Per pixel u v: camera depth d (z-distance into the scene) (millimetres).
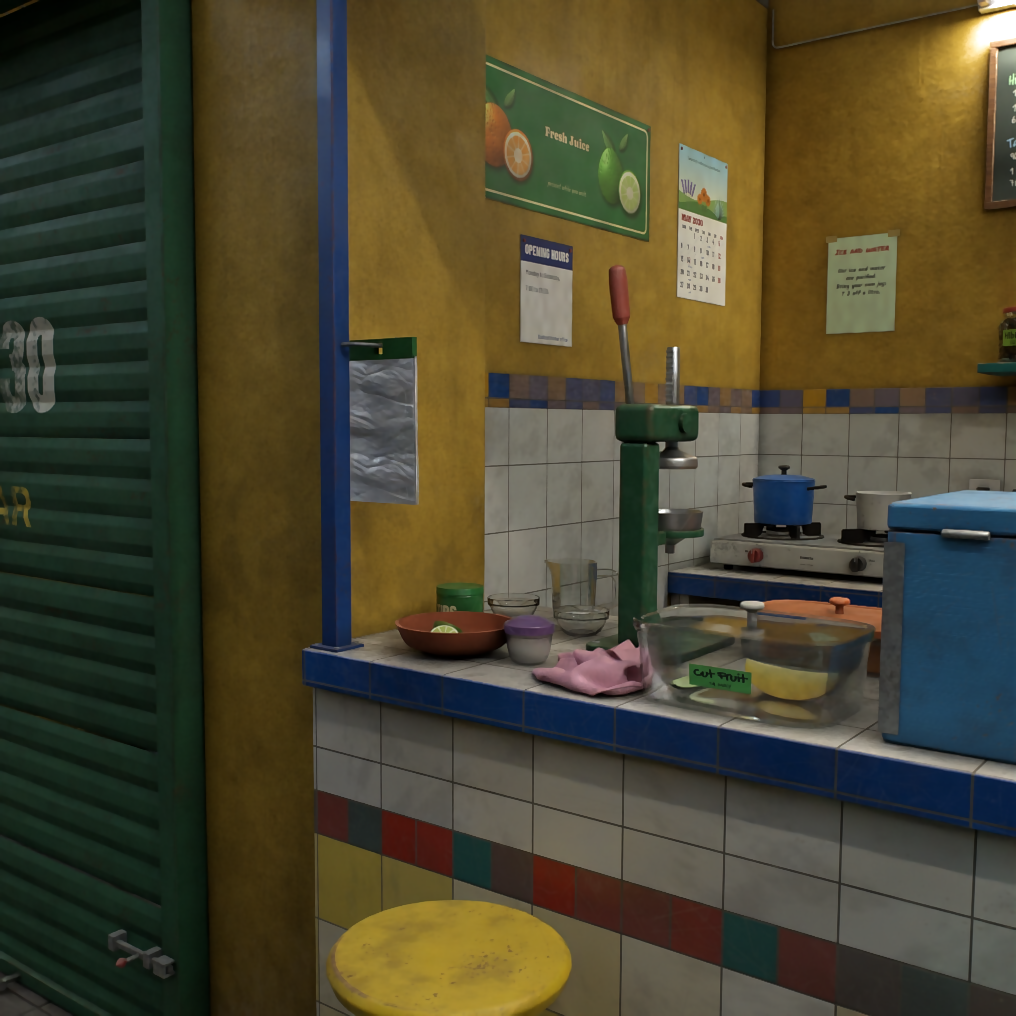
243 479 2025
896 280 3238
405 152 1948
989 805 1163
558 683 1534
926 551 1240
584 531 2728
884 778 1230
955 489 3163
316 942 1869
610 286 1764
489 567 2427
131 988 2263
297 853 2000
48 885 2442
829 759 1268
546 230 2540
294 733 1984
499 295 2412
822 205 3359
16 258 2446
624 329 1781
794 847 1327
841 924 1297
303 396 1913
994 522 1194
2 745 2548
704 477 3232
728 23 3213
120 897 2272
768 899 1352
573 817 1524
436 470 2061
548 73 2514
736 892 1378
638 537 1719
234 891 2120
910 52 3172
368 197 1881
